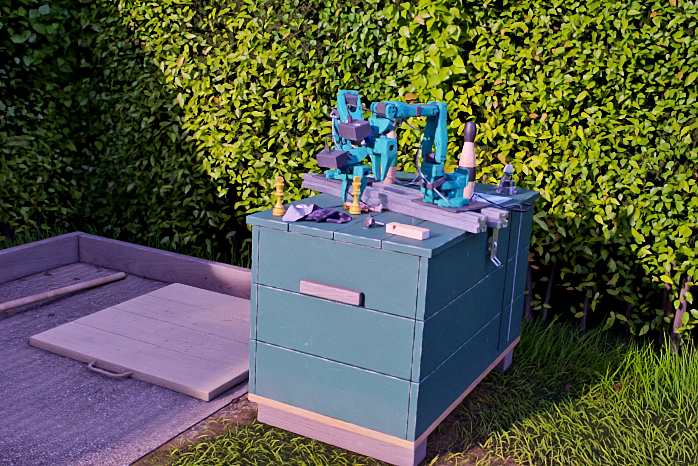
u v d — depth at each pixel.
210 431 2.086
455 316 2.016
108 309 2.821
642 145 2.763
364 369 1.926
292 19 3.061
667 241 2.764
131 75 3.460
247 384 2.358
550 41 2.703
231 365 2.415
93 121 3.937
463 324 2.082
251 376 2.094
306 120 3.162
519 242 2.432
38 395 2.224
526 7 2.797
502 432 2.161
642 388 2.479
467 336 2.128
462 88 2.888
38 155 3.563
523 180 2.916
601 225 2.895
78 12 3.599
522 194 2.441
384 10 2.902
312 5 3.131
